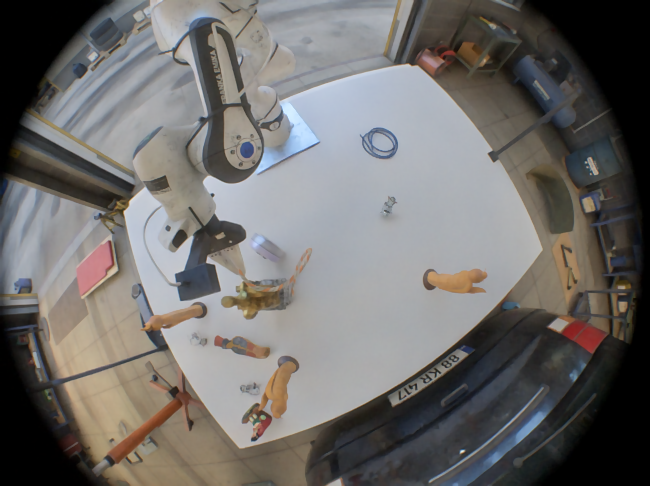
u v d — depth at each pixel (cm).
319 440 85.6
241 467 129.0
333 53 178.9
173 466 125.2
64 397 127.9
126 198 160.6
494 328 86.3
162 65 187.1
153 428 80.6
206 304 71.4
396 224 74.3
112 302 148.3
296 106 80.8
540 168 145.0
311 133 77.8
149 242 74.4
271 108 58.0
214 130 21.8
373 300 71.4
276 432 65.1
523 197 157.9
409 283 71.9
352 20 191.3
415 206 75.1
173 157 24.2
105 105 183.4
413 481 39.8
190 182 28.5
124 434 127.9
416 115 80.3
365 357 69.0
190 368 68.3
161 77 182.7
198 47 15.3
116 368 139.8
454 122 80.2
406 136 78.7
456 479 33.0
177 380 140.6
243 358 69.1
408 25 123.5
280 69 43.7
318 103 80.9
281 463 130.6
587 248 150.4
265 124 64.2
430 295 71.3
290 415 66.2
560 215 146.1
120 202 138.5
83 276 141.2
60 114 196.3
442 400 64.0
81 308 146.6
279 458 131.5
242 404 66.7
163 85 179.8
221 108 20.4
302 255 71.2
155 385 127.5
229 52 18.2
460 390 65.6
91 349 141.2
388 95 81.7
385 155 77.6
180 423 134.5
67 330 142.5
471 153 78.2
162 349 125.6
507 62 180.5
